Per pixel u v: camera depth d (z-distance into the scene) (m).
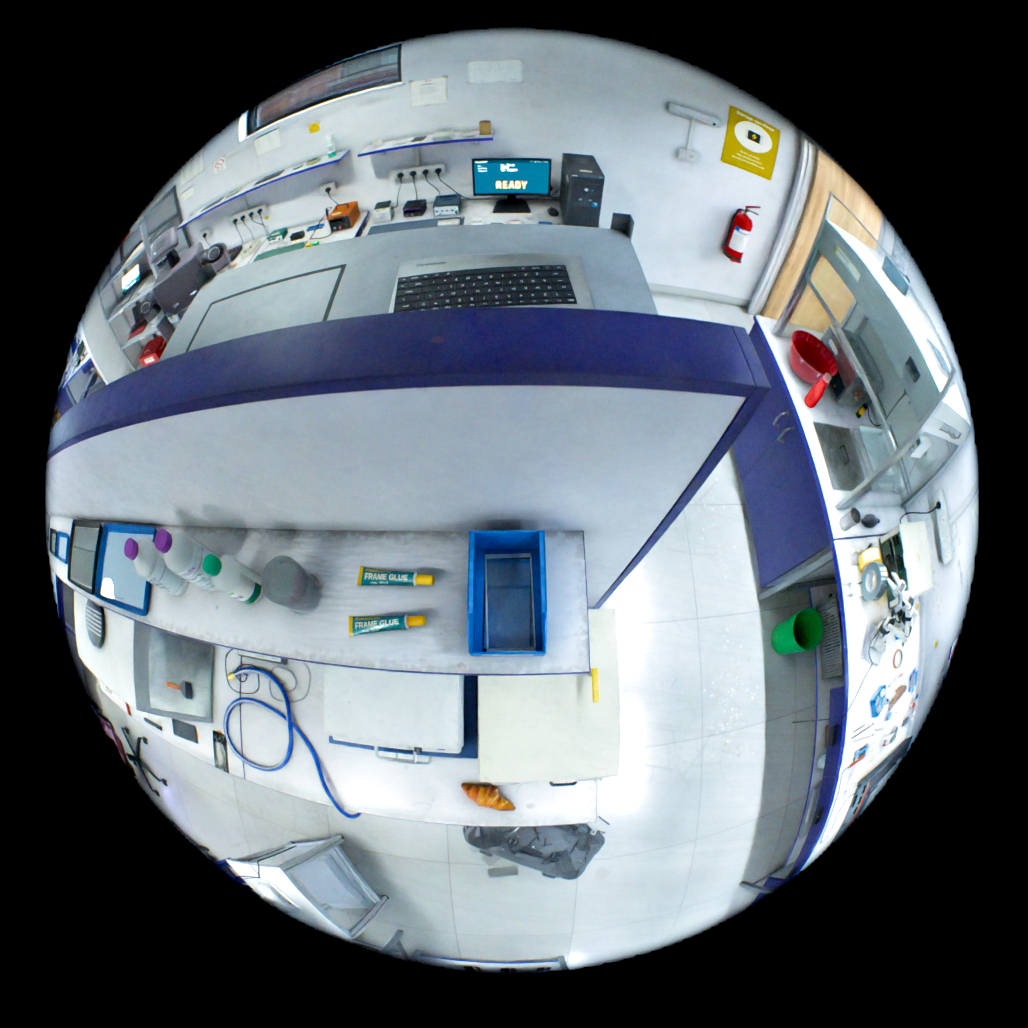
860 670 1.137
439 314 0.401
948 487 1.024
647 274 2.836
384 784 1.021
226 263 1.400
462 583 0.670
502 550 0.688
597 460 0.510
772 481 1.902
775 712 1.771
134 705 0.651
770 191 1.905
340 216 2.089
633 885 1.399
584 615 0.650
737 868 1.346
